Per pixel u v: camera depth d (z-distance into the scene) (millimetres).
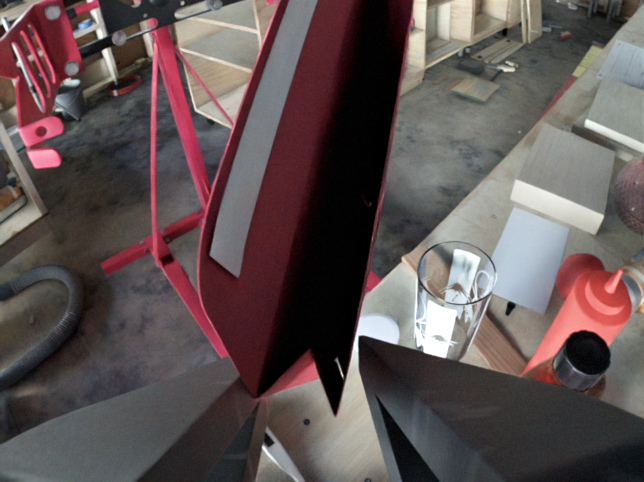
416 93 2791
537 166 602
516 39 3518
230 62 2060
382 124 179
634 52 1044
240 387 75
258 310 64
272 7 1740
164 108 2921
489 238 560
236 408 71
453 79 2925
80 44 3095
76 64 1009
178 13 2131
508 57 3211
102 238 2028
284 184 66
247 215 50
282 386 92
